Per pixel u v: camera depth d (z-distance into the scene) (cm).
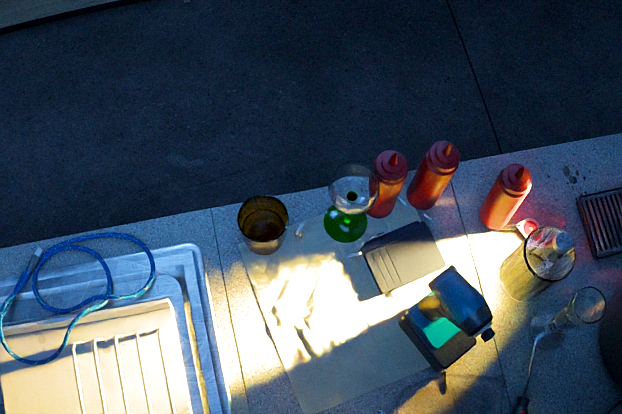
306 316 120.0
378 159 111.4
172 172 226.3
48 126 230.7
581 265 124.4
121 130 230.7
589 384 117.1
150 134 230.5
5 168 225.3
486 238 125.6
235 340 118.7
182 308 120.5
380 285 120.9
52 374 114.4
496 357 118.6
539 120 236.4
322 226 125.4
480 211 125.8
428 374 117.4
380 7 249.4
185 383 115.0
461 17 249.3
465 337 114.2
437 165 111.4
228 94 235.9
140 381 114.7
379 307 120.9
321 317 120.1
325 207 126.7
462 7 250.9
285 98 235.9
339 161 229.0
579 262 124.6
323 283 122.1
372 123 233.8
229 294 121.1
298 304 120.8
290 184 226.0
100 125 231.2
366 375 117.1
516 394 116.5
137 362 115.8
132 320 118.1
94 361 115.5
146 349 116.6
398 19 247.9
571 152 131.9
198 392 115.9
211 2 248.2
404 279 121.3
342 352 118.3
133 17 245.6
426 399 116.0
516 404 115.9
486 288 122.6
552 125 236.0
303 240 124.5
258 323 119.6
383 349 118.5
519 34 248.0
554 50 246.4
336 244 124.4
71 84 236.1
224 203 223.3
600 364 118.3
